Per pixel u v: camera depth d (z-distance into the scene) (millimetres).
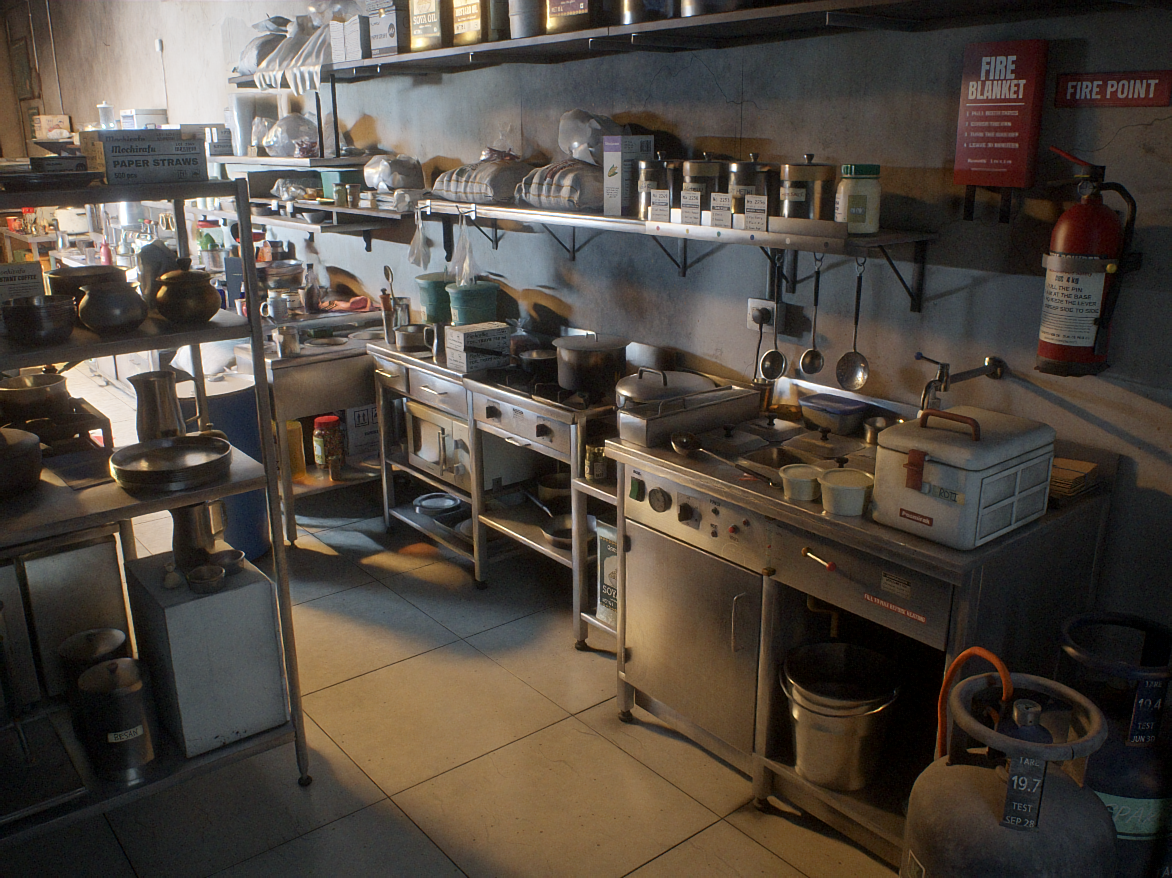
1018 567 2018
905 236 2376
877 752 2316
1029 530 2017
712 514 2422
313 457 4624
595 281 3518
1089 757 1768
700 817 2485
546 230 3682
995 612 1999
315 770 2683
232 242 6204
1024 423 2036
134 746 2347
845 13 2202
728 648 2472
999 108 2218
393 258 4627
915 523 1975
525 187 3285
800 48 2659
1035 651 2165
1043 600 2130
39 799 2240
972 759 1712
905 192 2500
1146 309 2102
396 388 3945
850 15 2241
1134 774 1732
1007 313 2350
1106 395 2204
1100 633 2319
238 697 2484
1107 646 2311
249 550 3968
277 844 2400
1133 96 2036
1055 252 2082
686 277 3163
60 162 2248
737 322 3031
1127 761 1744
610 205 3008
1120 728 1790
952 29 2317
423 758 2733
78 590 2715
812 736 2299
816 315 2624
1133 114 2046
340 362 4057
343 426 4731
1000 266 2341
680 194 2875
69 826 2461
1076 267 2037
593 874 2296
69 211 7938
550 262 3700
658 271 3258
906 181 2491
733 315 3038
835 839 2399
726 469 2400
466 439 3622
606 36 2757
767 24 2458
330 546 4144
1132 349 2141
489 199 3467
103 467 2421
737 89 2855
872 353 2671
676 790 2589
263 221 4802
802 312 2829
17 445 2228
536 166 3655
